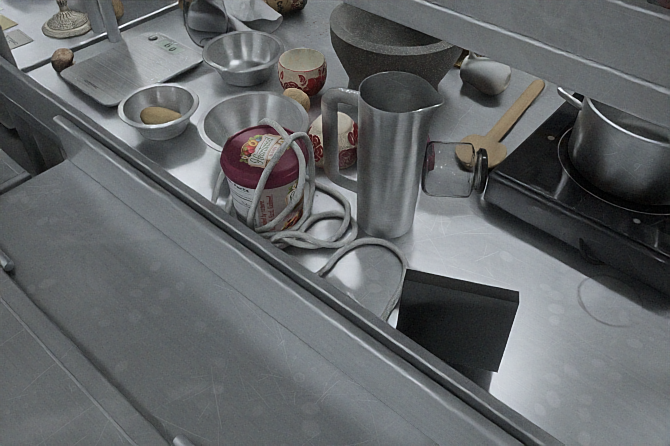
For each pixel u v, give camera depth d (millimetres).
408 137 676
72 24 1205
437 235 806
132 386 642
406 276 599
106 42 1185
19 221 822
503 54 352
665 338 688
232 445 596
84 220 824
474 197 861
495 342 608
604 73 316
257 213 769
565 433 606
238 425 611
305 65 1063
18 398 613
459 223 823
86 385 625
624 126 871
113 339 685
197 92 1055
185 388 641
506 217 832
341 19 964
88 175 892
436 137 963
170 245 791
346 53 928
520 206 800
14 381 627
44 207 842
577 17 310
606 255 748
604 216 741
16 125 1191
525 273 759
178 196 761
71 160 907
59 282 744
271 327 698
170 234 786
